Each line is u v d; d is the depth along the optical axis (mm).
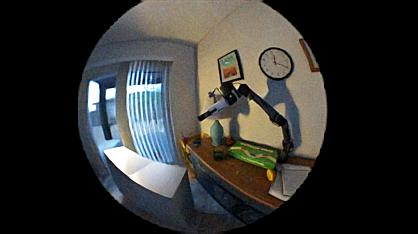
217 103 336
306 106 136
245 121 624
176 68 1127
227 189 262
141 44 632
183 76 1221
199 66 1182
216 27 629
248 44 413
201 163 524
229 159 441
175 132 1190
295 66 151
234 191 215
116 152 355
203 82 1139
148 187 176
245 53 480
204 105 629
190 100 1335
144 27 369
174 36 816
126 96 619
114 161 216
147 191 158
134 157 446
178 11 301
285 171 113
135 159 419
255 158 326
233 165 350
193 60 1307
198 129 1447
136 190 151
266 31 200
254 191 131
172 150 1158
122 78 535
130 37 394
